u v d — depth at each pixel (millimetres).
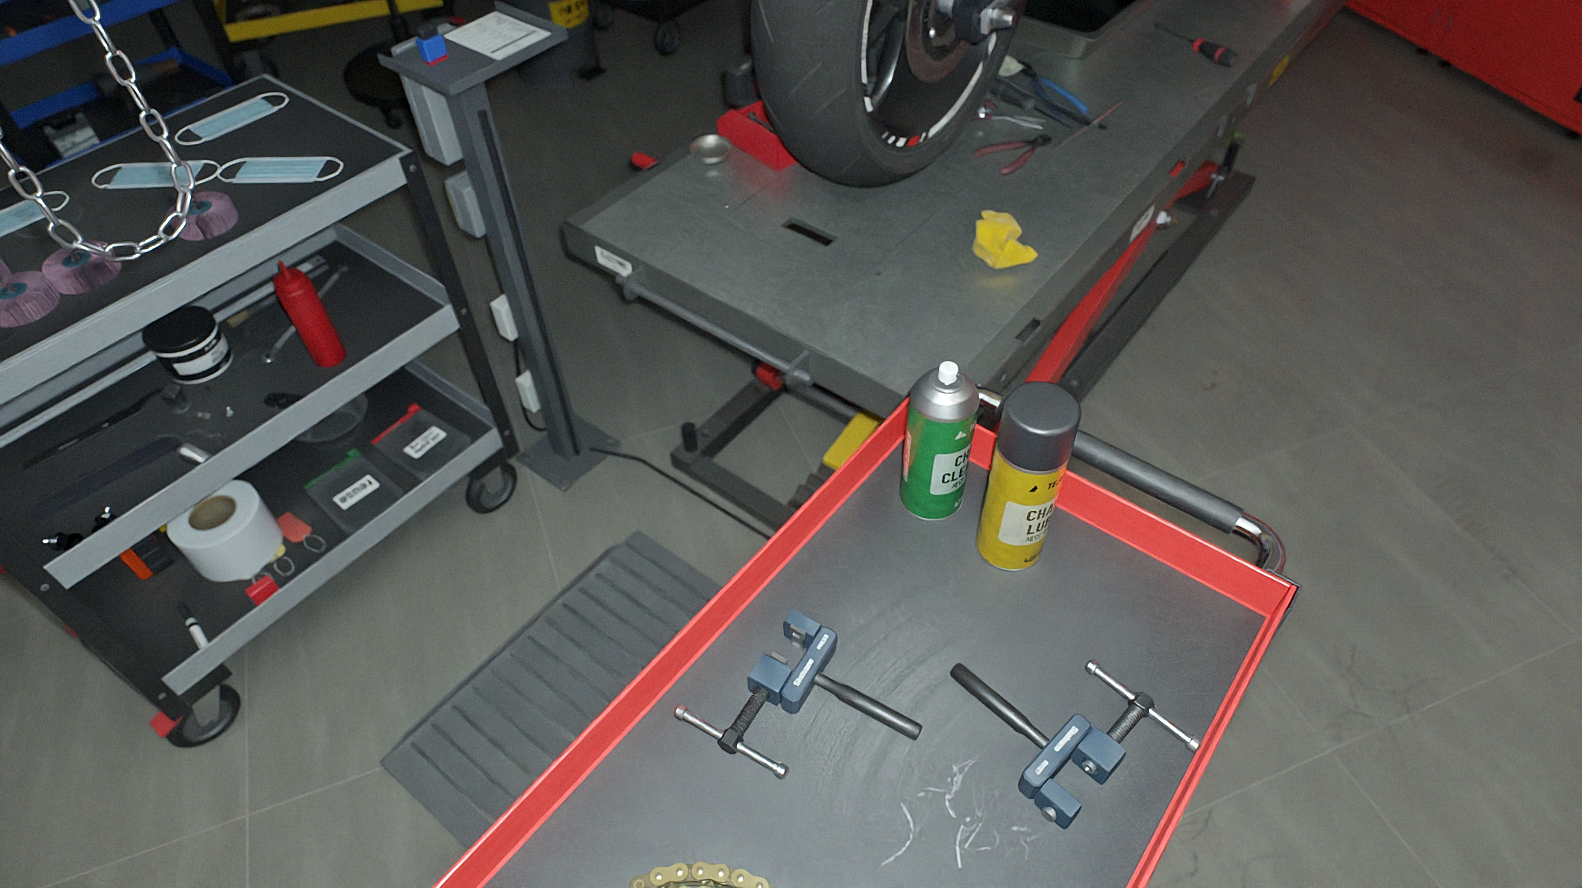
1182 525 2030
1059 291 1486
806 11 1275
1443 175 2889
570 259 2686
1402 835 1594
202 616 1687
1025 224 1603
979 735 823
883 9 1486
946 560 945
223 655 1626
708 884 742
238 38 3197
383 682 1816
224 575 1720
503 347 2444
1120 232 1587
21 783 1695
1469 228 2710
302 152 1474
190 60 3049
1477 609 1881
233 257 1327
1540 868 1555
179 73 3043
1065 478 959
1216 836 1598
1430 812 1619
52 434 1549
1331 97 3210
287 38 3639
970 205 1642
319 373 1635
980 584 925
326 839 1620
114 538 1374
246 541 1700
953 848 760
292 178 1422
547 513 2081
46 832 1637
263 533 1732
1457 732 1712
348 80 3178
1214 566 903
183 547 1661
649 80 3370
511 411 2291
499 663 1789
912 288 1495
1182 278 2583
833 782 797
